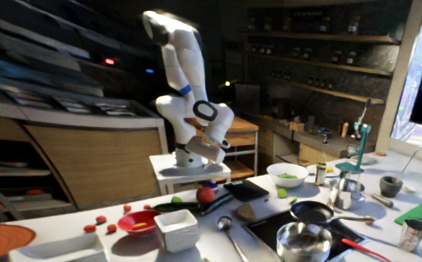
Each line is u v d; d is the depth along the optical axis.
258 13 3.594
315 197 1.481
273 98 3.373
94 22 5.734
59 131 2.248
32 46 5.014
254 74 4.007
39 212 2.450
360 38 2.414
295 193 1.494
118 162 2.532
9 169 2.334
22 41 4.975
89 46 5.769
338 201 1.375
